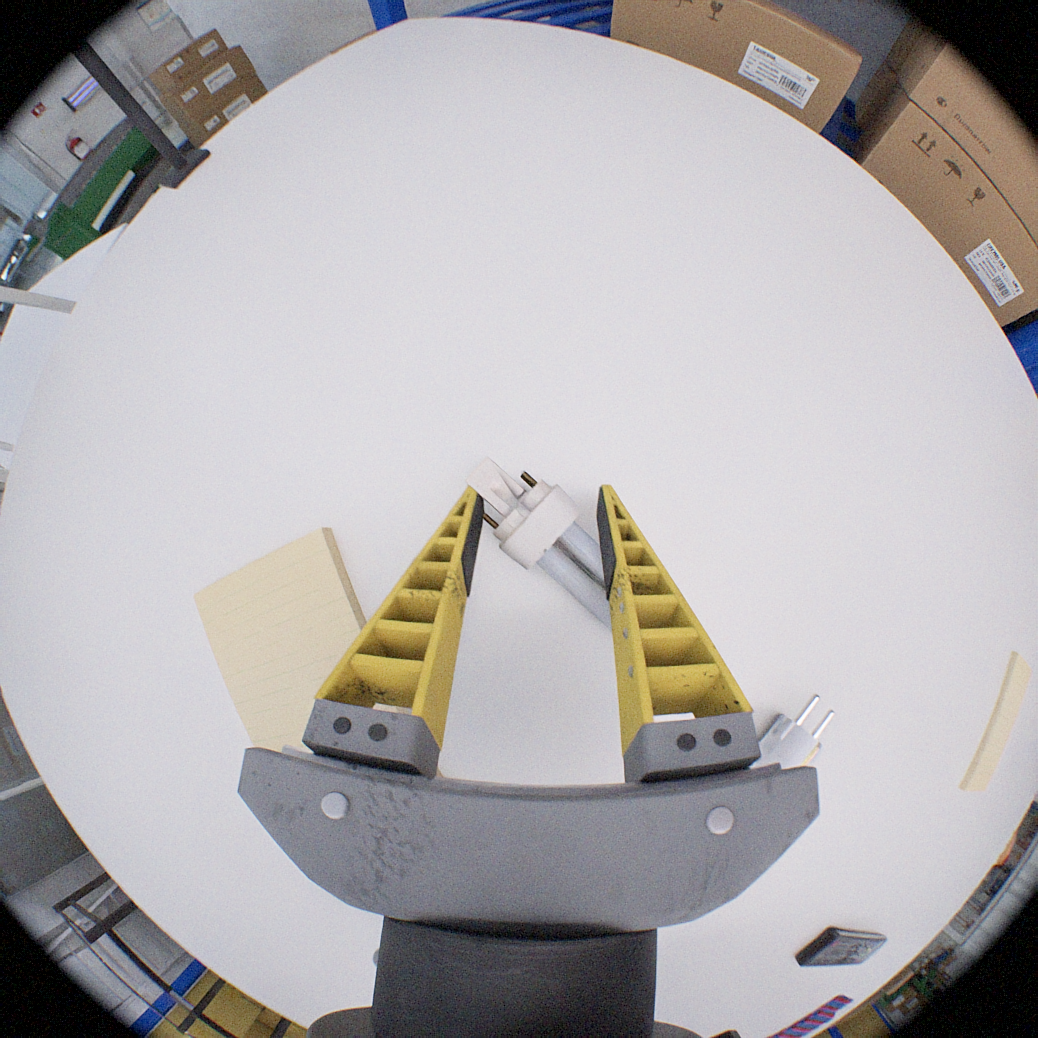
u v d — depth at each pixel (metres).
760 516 0.179
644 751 0.076
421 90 0.218
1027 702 0.141
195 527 0.190
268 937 0.162
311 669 0.171
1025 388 0.173
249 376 0.196
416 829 0.057
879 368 0.182
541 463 0.185
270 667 0.171
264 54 0.778
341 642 0.172
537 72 0.216
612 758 0.173
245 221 0.210
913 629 0.168
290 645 0.172
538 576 0.181
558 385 0.188
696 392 0.185
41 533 0.200
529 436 0.186
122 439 0.199
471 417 0.188
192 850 0.172
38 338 0.331
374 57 0.234
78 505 0.198
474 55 0.224
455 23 0.240
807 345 0.185
